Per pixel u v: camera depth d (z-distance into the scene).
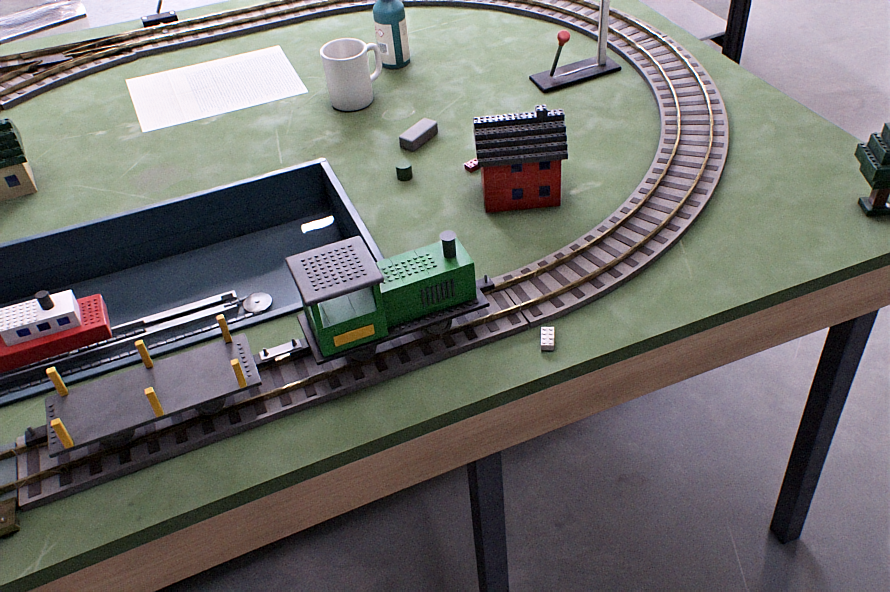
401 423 0.982
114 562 0.922
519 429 1.065
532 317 1.079
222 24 1.779
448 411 0.990
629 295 1.111
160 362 1.000
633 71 1.544
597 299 1.110
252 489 0.938
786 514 1.664
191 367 0.990
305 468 0.951
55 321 1.180
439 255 1.016
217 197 1.364
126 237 1.348
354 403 1.010
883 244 1.146
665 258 1.160
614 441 1.924
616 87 1.508
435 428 0.999
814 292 1.127
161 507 0.926
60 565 0.894
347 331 0.974
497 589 1.393
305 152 1.433
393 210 1.293
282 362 1.050
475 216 1.265
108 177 1.417
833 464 1.844
